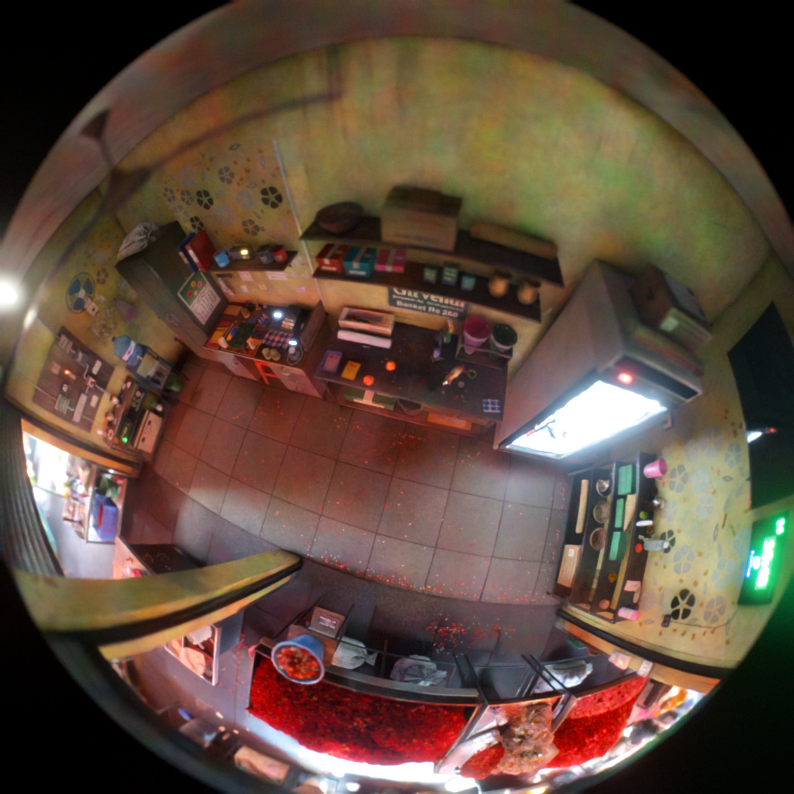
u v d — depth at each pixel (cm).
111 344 168.3
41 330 63.5
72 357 114.2
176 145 68.1
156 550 161.0
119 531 185.7
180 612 59.3
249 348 210.9
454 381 192.1
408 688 104.6
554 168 73.0
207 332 218.9
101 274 125.7
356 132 80.0
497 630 179.2
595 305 104.0
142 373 226.0
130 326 190.9
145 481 229.3
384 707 86.2
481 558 211.3
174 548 191.4
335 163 97.6
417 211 96.9
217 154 84.8
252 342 213.3
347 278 146.9
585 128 47.7
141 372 224.0
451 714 82.3
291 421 264.3
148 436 231.3
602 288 97.3
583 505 207.6
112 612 26.4
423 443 255.6
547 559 205.9
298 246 157.6
